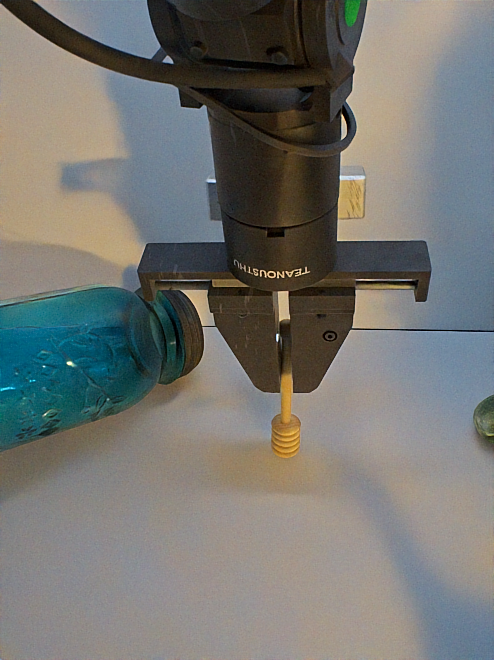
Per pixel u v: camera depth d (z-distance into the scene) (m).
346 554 0.362
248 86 0.212
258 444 0.437
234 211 0.274
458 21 0.405
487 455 0.424
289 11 0.200
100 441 0.443
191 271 0.314
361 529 0.376
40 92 0.448
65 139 0.468
